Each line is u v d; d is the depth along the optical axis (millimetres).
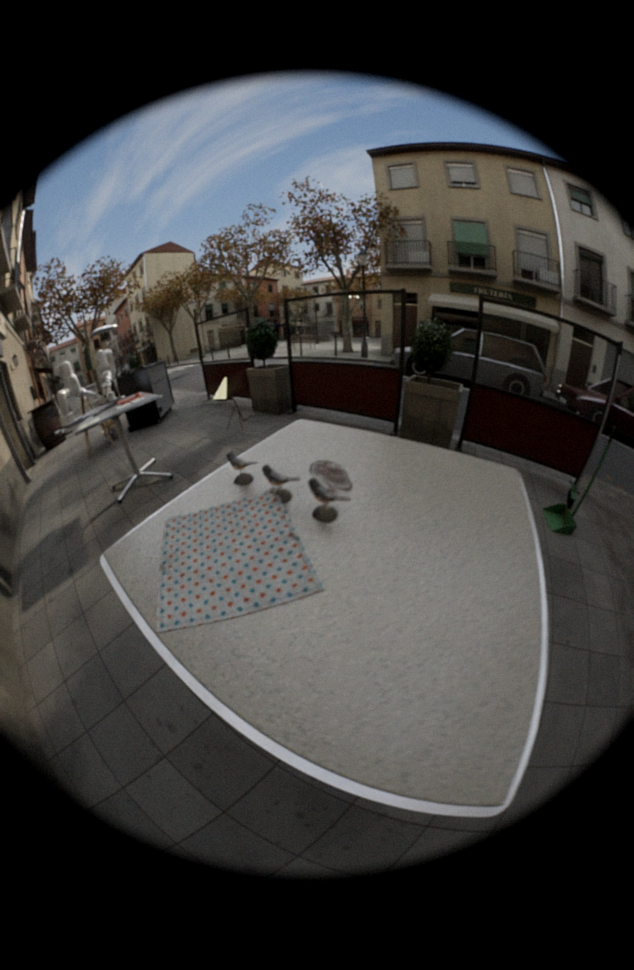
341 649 225
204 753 410
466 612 238
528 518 351
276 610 272
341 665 209
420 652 209
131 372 2737
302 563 331
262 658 218
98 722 372
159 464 2137
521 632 190
